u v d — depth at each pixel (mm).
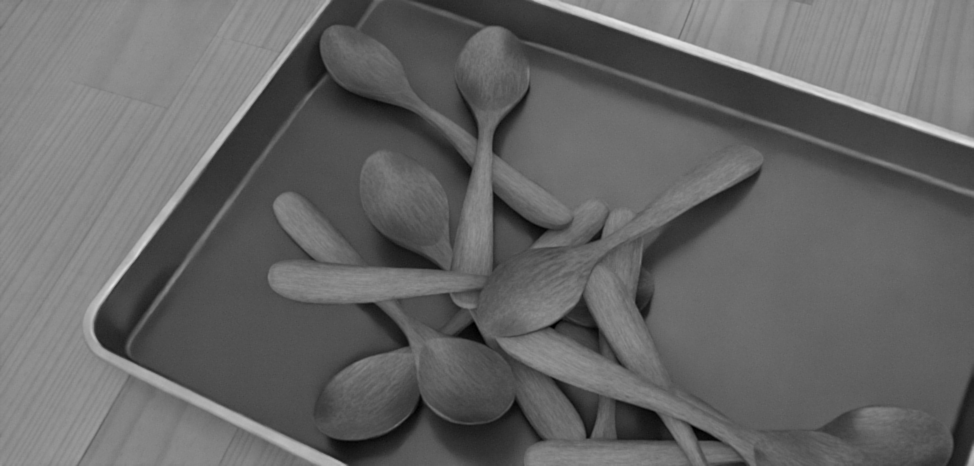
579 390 642
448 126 719
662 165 713
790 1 773
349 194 719
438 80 759
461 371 638
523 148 727
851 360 639
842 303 657
